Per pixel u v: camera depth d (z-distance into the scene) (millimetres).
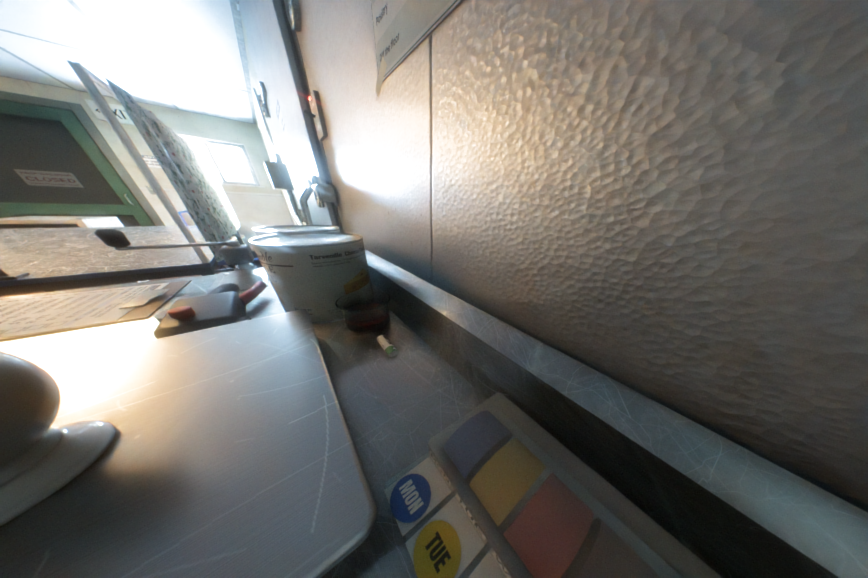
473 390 244
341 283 347
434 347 310
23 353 272
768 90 91
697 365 137
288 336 255
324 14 378
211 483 122
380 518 142
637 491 143
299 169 956
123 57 1431
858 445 101
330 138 570
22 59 1497
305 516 111
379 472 166
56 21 1145
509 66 168
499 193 212
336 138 533
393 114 310
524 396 204
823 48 80
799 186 92
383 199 429
